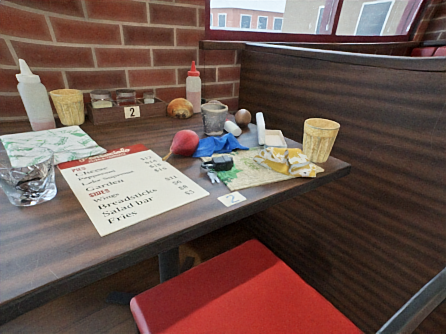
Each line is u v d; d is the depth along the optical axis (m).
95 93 0.894
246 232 1.606
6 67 0.868
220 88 1.334
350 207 1.025
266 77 1.215
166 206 0.517
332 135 0.691
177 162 0.693
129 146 0.761
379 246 0.969
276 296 0.679
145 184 0.585
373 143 0.900
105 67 1.008
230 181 0.612
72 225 0.461
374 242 0.981
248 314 0.633
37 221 0.467
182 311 0.631
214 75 1.286
